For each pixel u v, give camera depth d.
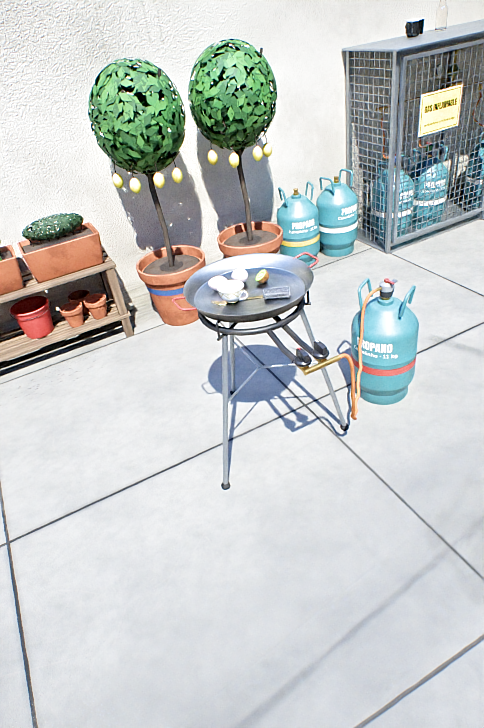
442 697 1.439
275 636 1.633
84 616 1.770
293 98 3.358
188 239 3.495
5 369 3.131
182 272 3.001
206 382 2.766
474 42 3.172
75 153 2.909
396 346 2.209
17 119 2.701
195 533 1.988
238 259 2.123
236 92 2.630
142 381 2.848
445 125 3.389
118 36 2.732
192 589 1.800
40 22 2.549
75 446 2.483
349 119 3.578
